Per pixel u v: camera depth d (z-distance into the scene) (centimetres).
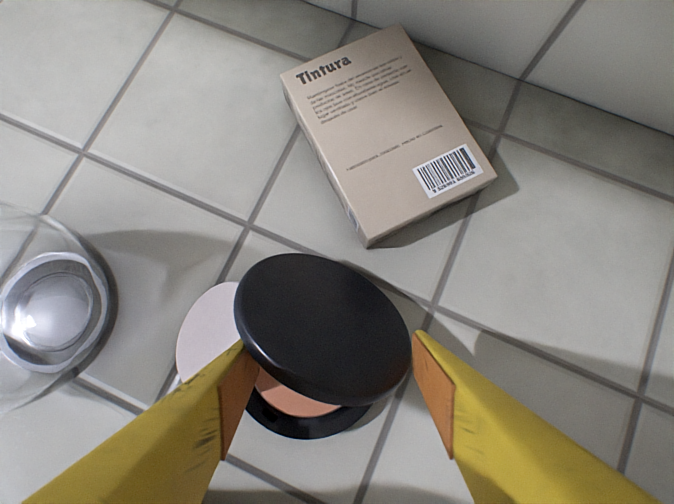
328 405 17.4
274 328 13.4
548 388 18.4
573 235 20.1
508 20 19.0
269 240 20.3
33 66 22.9
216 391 10.0
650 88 19.1
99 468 6.4
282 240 20.3
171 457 7.3
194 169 21.3
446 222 20.4
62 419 18.5
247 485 17.7
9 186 21.2
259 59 22.8
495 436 7.6
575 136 21.4
